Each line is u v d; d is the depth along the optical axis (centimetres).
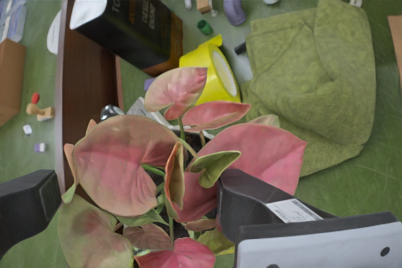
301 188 39.1
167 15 49.4
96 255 13.8
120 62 59.1
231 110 12.9
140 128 11.5
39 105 73.4
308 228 6.8
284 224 7.0
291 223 7.0
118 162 12.0
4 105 73.1
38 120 72.2
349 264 6.4
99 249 13.7
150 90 13.3
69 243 13.1
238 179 12.4
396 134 34.6
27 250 65.3
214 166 12.7
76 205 13.4
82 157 10.2
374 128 36.2
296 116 35.1
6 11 97.8
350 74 32.6
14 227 10.9
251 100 42.4
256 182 12.0
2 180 76.4
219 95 39.3
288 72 39.2
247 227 7.0
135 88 55.7
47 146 68.1
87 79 53.7
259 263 6.2
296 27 40.6
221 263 41.7
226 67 45.3
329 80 35.4
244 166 14.3
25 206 11.2
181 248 13.6
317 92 31.5
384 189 34.0
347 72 32.2
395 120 35.0
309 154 37.4
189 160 18.3
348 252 6.2
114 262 13.9
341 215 35.9
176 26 51.7
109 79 59.9
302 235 6.5
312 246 6.1
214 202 14.0
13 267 67.5
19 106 78.2
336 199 36.7
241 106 12.7
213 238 16.0
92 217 13.4
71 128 46.8
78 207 13.4
